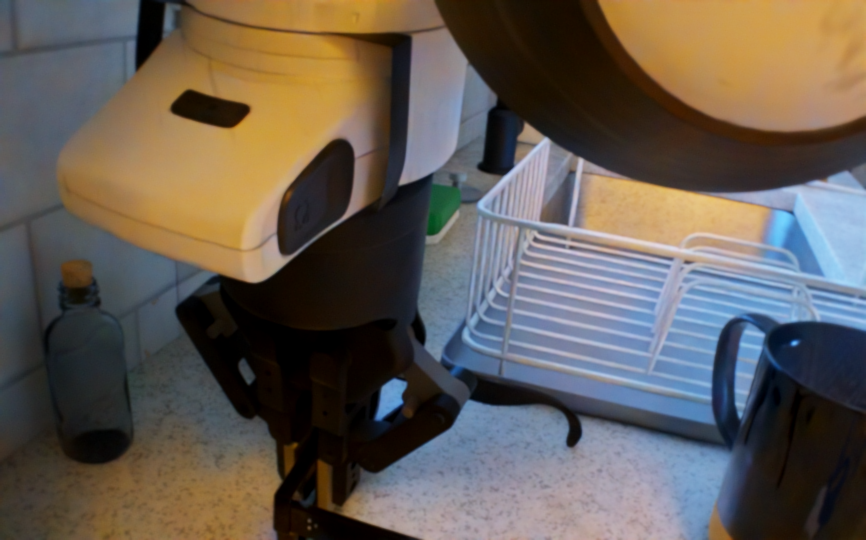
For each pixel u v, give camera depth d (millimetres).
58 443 369
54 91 339
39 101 331
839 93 94
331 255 228
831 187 614
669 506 370
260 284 238
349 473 324
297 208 175
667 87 97
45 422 376
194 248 168
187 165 170
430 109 210
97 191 172
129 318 434
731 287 418
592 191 1160
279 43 184
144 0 198
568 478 387
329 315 242
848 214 973
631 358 516
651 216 1144
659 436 430
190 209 164
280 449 332
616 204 1156
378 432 308
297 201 174
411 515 350
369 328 265
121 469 357
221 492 351
